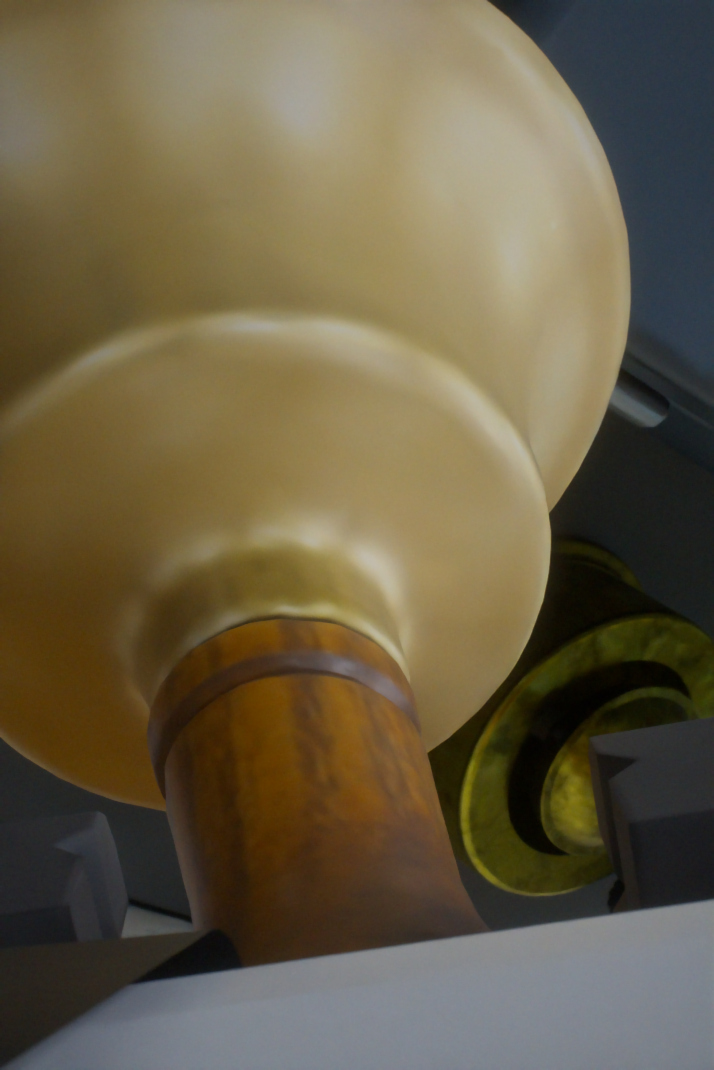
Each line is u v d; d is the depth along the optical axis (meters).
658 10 0.355
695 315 0.389
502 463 0.168
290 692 0.143
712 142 0.374
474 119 0.199
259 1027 0.062
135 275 0.168
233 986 0.066
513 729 0.572
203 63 0.188
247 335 0.161
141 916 0.579
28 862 0.108
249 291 0.165
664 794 0.104
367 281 0.171
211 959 0.073
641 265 0.377
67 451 0.161
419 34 0.198
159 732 0.149
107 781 0.175
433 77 0.197
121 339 0.161
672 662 0.596
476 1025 0.060
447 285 0.181
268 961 0.118
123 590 0.161
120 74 0.187
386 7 0.197
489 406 0.168
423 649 0.169
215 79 0.187
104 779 0.175
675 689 0.634
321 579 0.156
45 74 0.188
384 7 0.197
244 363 0.160
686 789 0.104
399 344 0.165
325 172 0.183
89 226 0.175
